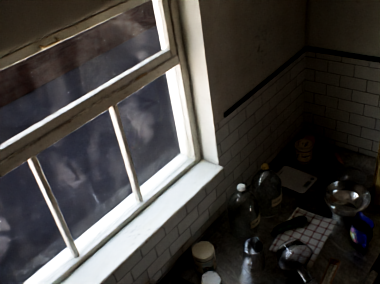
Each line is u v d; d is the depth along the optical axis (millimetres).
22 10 1074
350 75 2317
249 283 1906
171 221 1875
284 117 2460
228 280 1936
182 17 1679
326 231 2080
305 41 2383
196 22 1645
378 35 2104
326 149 2604
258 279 1916
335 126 2566
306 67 2475
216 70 1803
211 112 1874
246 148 2213
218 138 1972
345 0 2118
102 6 1258
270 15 2009
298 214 2199
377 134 2404
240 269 1975
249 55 1971
